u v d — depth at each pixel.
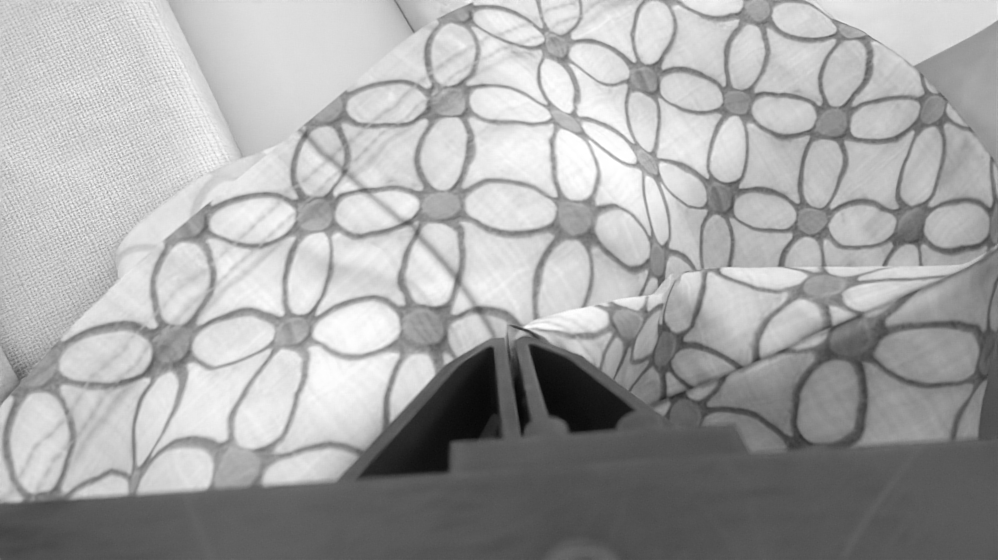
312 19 0.156
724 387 0.126
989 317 0.104
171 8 0.153
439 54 0.134
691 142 0.159
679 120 0.159
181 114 0.131
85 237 0.128
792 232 0.161
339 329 0.110
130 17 0.131
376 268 0.117
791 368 0.115
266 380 0.105
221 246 0.126
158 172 0.130
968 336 0.103
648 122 0.156
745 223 0.160
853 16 0.168
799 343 0.113
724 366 0.125
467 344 0.112
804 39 0.163
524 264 0.116
